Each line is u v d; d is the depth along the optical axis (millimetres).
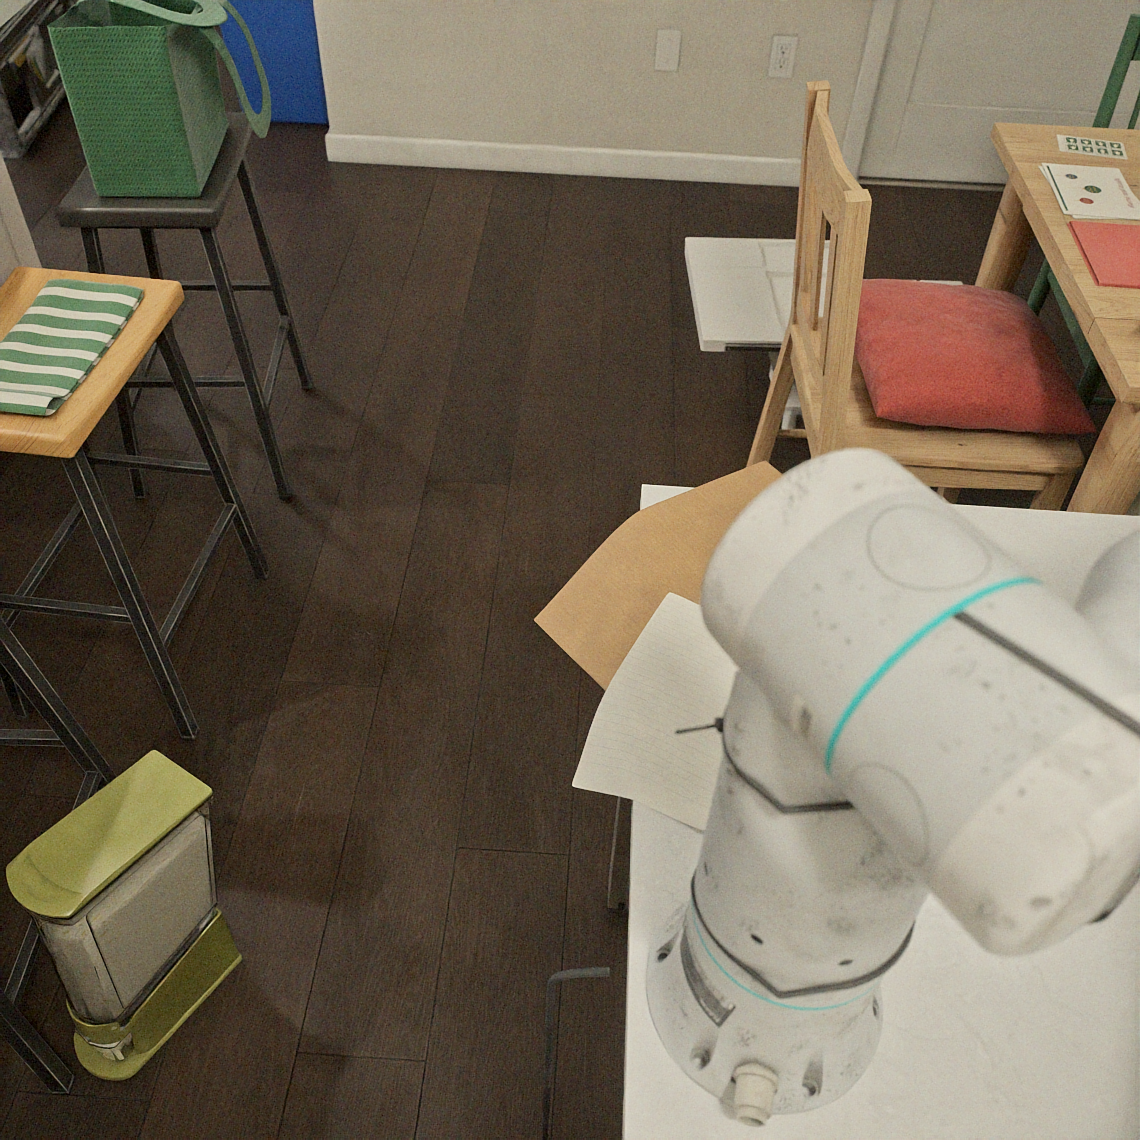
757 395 2601
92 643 2001
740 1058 669
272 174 3321
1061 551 1053
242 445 2413
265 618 2057
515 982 1579
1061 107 3234
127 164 1821
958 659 400
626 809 1443
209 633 2027
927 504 455
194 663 1976
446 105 3261
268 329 2734
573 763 1848
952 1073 705
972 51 3135
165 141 1795
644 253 3055
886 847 510
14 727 1866
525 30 3095
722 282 2440
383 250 3023
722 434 2492
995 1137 678
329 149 3367
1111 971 756
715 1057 680
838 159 1521
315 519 2252
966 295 1853
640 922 771
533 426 2491
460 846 1731
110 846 1274
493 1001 1559
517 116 3273
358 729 1884
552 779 1825
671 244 3095
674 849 813
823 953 560
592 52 3128
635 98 3215
